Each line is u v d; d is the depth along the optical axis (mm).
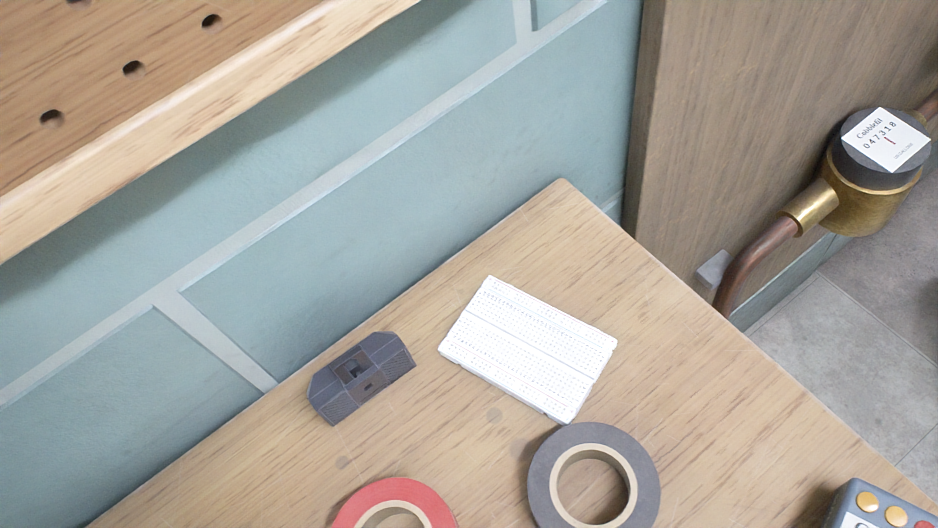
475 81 345
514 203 446
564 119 417
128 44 197
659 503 333
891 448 1198
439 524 340
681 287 404
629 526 329
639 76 428
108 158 214
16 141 196
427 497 346
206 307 331
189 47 209
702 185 586
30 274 258
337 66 282
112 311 295
